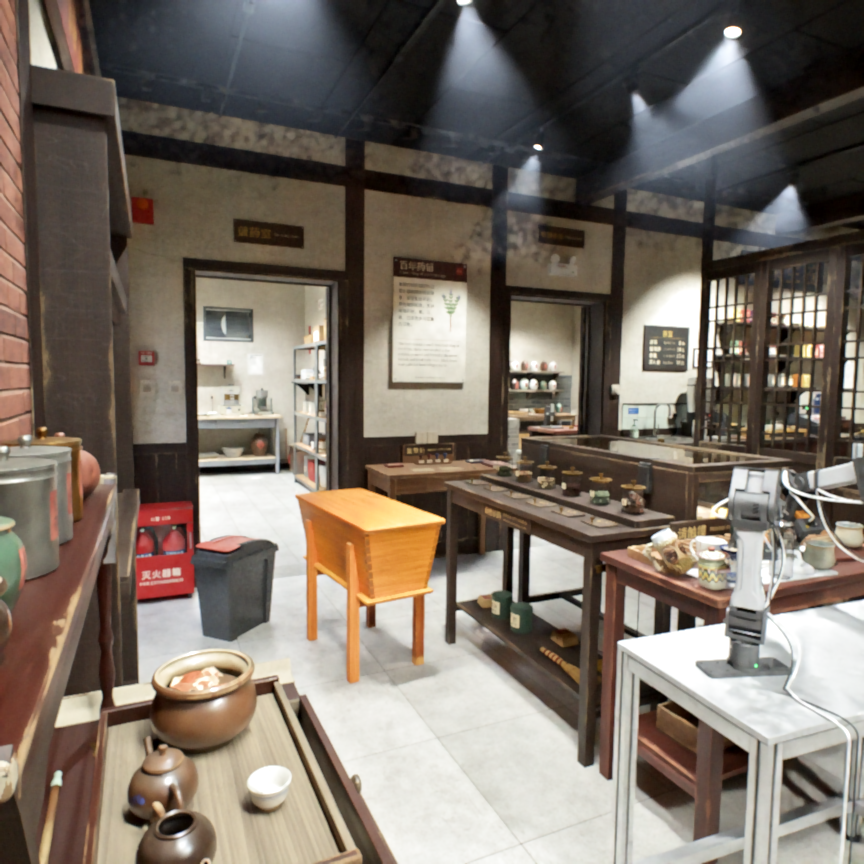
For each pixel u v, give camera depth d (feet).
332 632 11.098
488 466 14.741
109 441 4.662
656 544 6.222
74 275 4.484
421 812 6.518
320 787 1.709
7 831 0.981
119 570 4.801
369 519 9.166
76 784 2.935
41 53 4.774
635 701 5.021
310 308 29.794
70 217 4.446
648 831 6.283
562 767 7.306
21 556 1.558
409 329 14.897
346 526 9.201
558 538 7.689
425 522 9.038
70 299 4.485
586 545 7.160
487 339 15.914
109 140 4.903
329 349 14.827
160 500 12.962
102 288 4.565
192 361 12.968
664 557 6.188
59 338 4.476
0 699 1.171
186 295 12.822
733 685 4.362
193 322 12.918
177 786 1.594
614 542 7.235
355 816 1.723
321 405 26.054
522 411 35.760
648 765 7.364
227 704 1.912
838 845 6.124
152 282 12.580
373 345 14.646
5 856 1.009
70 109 4.345
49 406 4.482
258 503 22.330
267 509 21.337
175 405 12.939
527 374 36.605
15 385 3.595
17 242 3.744
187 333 12.886
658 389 18.468
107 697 3.404
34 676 1.261
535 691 9.082
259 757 1.905
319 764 2.073
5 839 0.988
